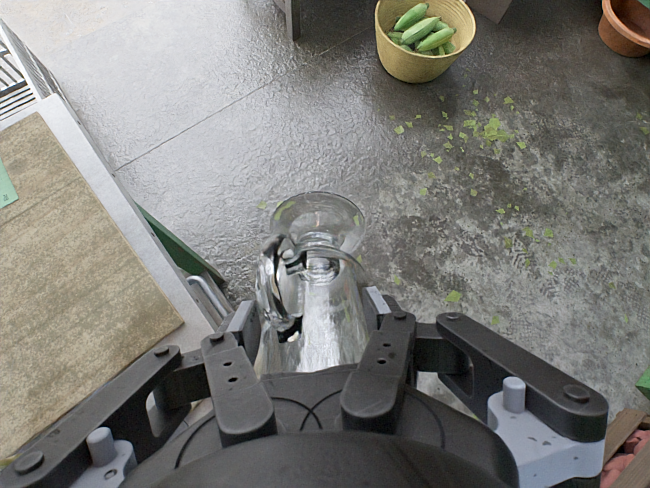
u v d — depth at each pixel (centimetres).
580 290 118.5
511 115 140.6
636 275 121.4
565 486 7.5
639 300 118.5
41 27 143.8
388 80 142.7
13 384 28.5
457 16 135.5
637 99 147.7
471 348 10.2
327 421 7.7
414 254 119.2
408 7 140.5
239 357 9.8
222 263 114.5
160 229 63.7
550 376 8.3
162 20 146.4
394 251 119.2
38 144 35.7
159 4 149.3
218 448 7.2
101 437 7.7
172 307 31.3
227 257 115.2
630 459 89.5
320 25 150.3
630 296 118.8
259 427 6.6
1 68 122.3
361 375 7.9
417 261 118.5
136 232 33.9
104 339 30.1
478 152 134.0
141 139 127.5
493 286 117.2
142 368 10.7
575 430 7.1
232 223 119.1
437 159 131.7
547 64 150.9
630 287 119.9
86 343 29.9
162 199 120.5
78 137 36.9
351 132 133.5
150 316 30.9
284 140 130.7
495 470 6.0
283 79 139.8
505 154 134.4
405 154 131.8
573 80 148.8
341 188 125.7
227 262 114.7
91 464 7.9
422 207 125.1
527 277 118.9
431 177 128.9
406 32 127.9
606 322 115.4
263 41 145.6
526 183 130.8
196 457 7.0
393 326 11.9
